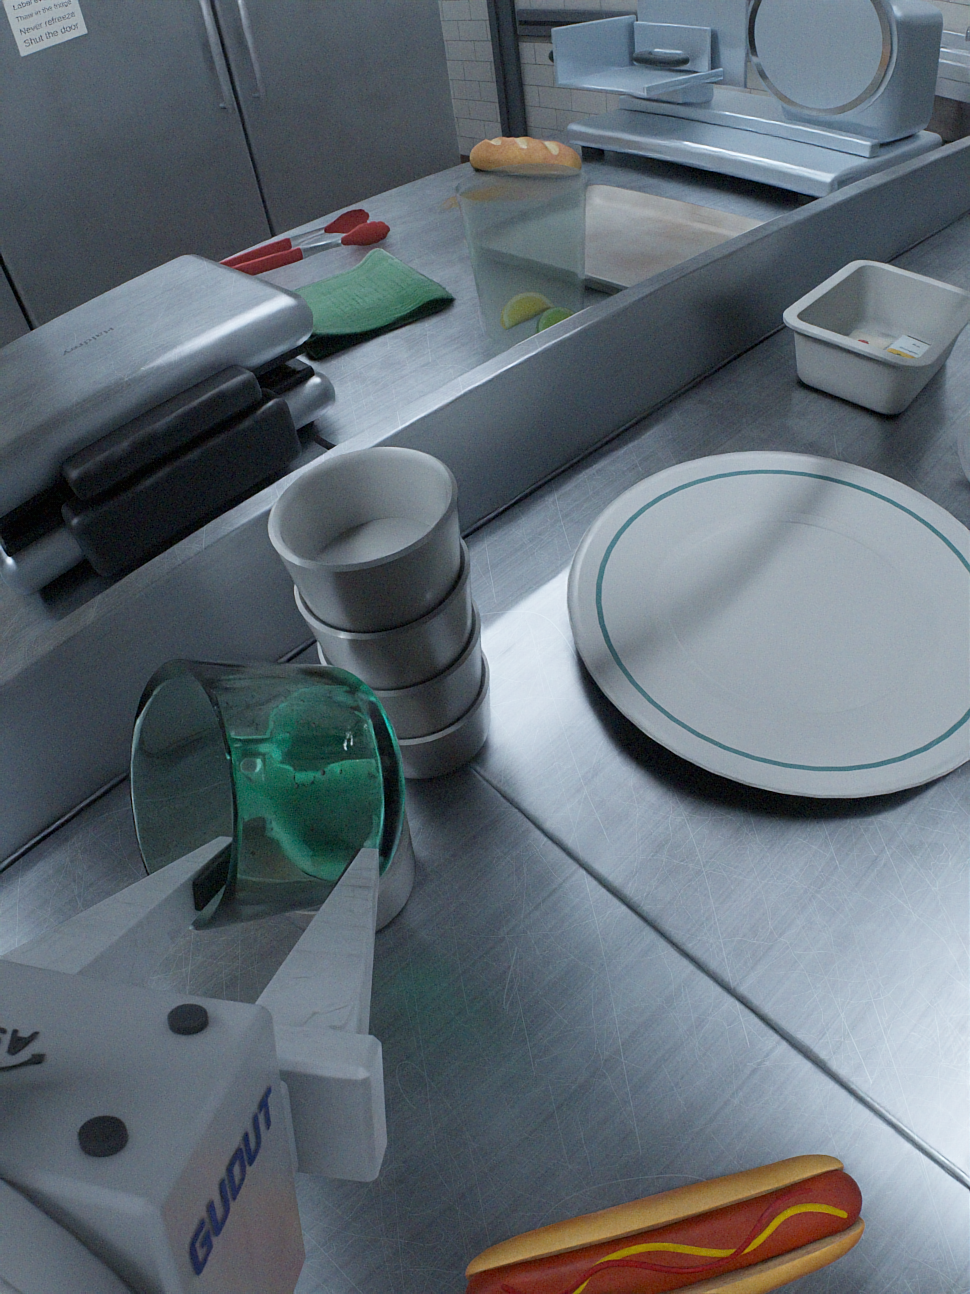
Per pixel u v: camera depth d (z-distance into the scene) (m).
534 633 0.463
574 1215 0.263
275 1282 0.103
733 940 0.330
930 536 0.458
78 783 0.408
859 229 0.687
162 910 0.186
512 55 3.020
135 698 0.409
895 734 0.374
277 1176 0.109
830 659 0.417
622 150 1.034
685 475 0.515
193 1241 0.077
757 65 0.943
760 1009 0.308
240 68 1.732
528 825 0.381
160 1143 0.080
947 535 0.453
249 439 0.547
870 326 0.656
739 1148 0.272
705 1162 0.270
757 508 0.501
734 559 0.475
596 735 0.411
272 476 0.602
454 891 0.363
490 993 0.328
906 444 0.544
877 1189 0.251
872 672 0.407
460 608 0.334
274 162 1.954
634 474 0.550
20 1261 0.064
